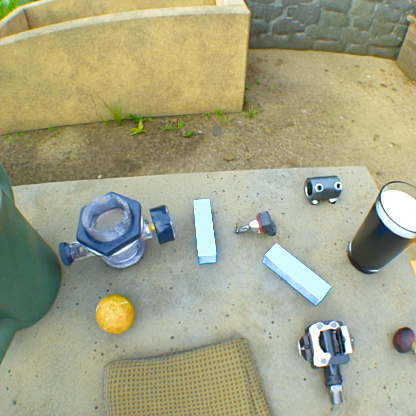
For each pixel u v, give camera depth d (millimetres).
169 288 383
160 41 1485
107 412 269
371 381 305
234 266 404
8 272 272
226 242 427
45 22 1971
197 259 410
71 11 1947
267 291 382
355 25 2334
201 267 402
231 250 419
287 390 306
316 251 418
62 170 1616
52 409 281
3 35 1622
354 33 2404
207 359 311
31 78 1537
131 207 362
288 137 1787
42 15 1915
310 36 2452
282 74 2267
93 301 369
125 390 277
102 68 1571
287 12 2257
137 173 1593
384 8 2162
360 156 1704
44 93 1638
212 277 394
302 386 308
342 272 397
